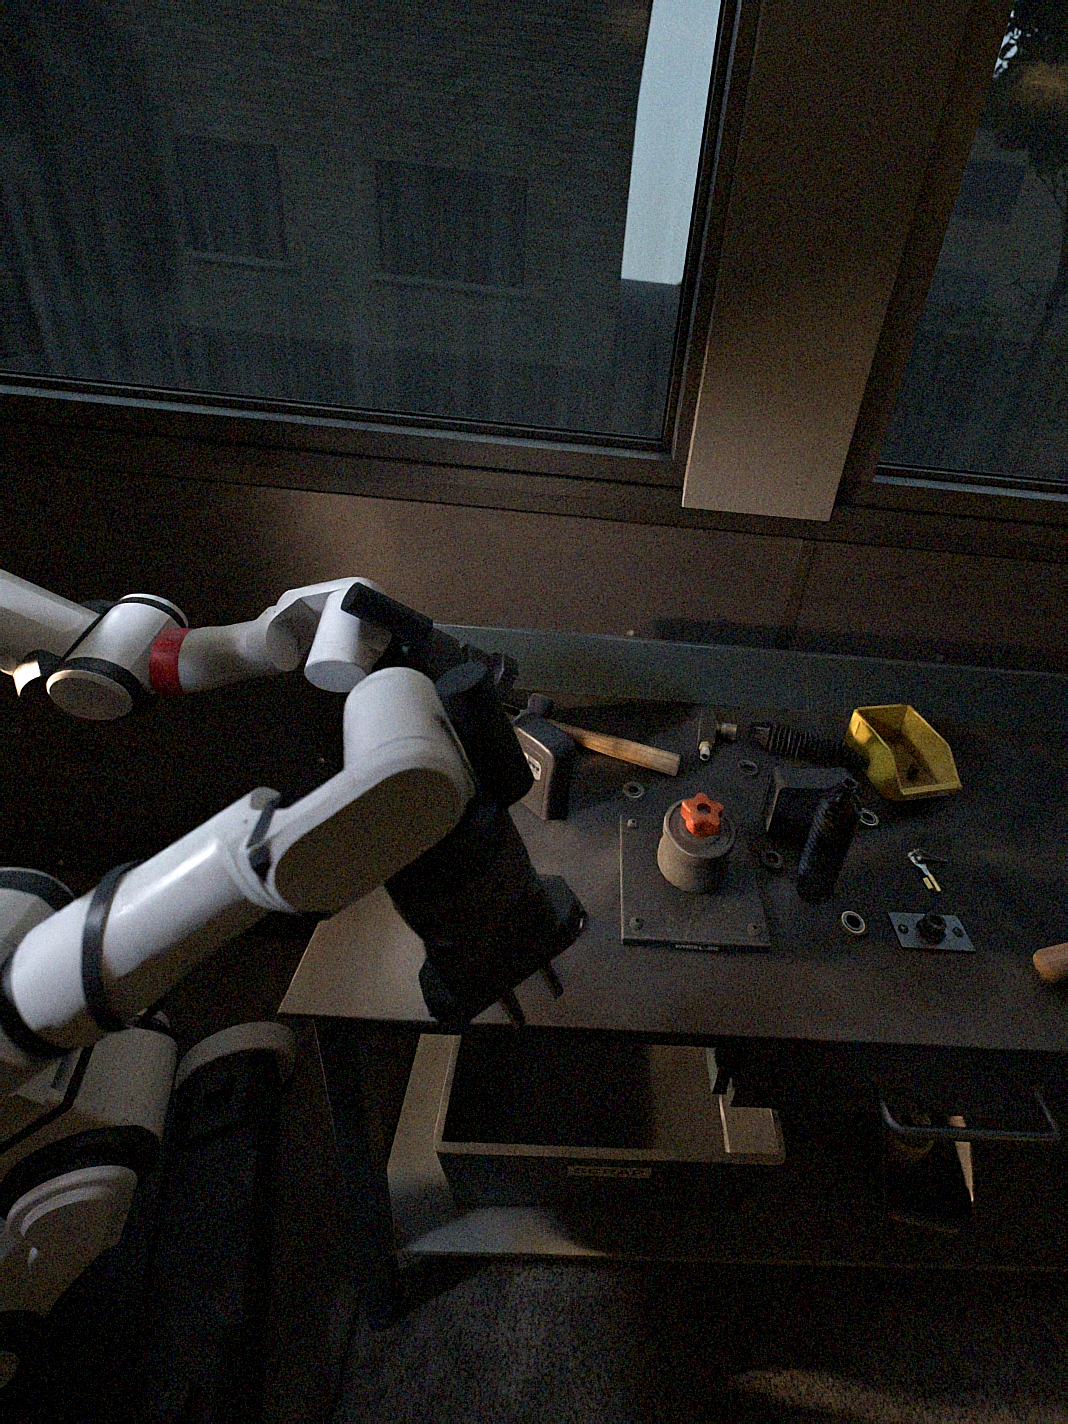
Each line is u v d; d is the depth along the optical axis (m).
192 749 1.311
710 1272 1.078
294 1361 0.946
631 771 0.918
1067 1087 0.669
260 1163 1.008
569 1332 1.000
